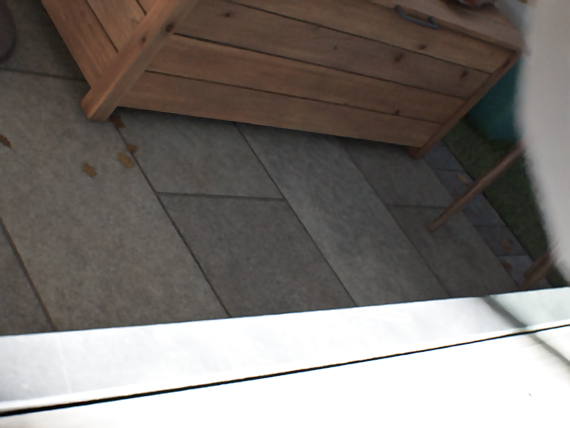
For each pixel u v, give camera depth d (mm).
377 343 607
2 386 399
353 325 604
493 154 3458
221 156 2263
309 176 2471
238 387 496
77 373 432
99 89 1999
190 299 1839
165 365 473
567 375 750
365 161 2742
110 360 451
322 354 562
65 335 443
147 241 1874
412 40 2449
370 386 571
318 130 2554
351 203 2518
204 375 486
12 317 1519
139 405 444
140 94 2051
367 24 2289
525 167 3593
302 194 2386
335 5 2165
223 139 2321
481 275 2726
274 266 2096
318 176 2502
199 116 2227
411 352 636
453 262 2667
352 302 2198
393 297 2331
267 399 504
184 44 1999
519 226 3153
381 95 2583
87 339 451
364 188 2624
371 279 2322
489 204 3123
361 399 557
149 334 481
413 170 2915
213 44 2049
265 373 522
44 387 414
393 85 2575
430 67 2602
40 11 2183
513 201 3238
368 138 2731
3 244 1615
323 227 2343
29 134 1859
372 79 2496
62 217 1760
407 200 2746
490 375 671
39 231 1695
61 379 424
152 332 483
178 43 1986
